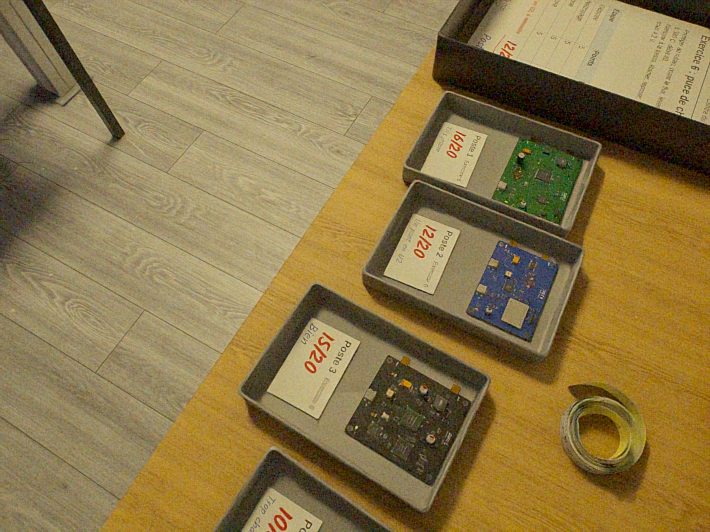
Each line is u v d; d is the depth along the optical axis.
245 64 1.742
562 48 0.608
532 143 0.541
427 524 0.383
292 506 0.385
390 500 0.390
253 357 0.444
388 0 1.884
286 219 1.452
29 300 1.348
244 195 1.492
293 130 1.603
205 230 1.439
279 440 0.412
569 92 0.521
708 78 0.582
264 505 0.386
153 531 0.383
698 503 0.386
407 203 0.506
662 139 0.513
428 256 0.482
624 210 0.508
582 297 0.465
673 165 0.532
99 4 1.898
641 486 0.392
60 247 1.421
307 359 0.438
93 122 1.631
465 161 0.533
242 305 1.332
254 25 1.832
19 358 1.275
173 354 1.274
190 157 1.560
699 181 0.522
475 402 0.413
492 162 0.534
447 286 0.469
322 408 0.418
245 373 0.438
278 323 0.458
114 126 1.554
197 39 1.803
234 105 1.656
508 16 0.635
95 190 1.508
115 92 1.690
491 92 0.568
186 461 0.406
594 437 0.409
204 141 1.588
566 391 0.426
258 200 1.483
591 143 0.520
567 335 0.449
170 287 1.359
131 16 1.864
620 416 0.406
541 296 0.460
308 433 0.411
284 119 1.625
